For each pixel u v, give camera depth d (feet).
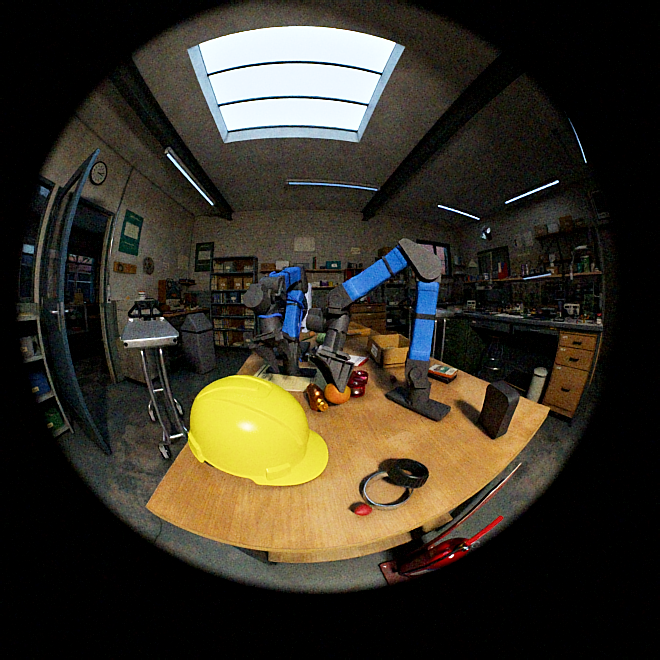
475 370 6.017
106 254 4.008
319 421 1.324
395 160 6.631
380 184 8.869
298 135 5.517
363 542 0.230
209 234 11.661
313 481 0.688
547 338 3.046
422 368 1.311
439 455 0.716
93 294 9.117
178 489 0.384
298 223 12.371
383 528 0.297
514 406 0.582
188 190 7.966
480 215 10.233
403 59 1.695
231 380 0.936
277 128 5.432
